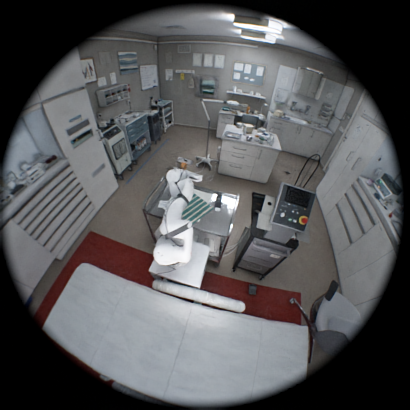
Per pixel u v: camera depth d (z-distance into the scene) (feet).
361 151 5.409
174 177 2.740
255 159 8.503
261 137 8.216
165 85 12.851
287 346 2.496
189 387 2.011
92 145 6.159
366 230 4.646
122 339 2.490
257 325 2.840
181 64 11.230
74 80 4.176
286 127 11.514
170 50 10.476
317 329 3.129
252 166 8.871
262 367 2.248
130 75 9.045
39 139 4.589
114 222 7.156
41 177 4.268
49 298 4.448
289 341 2.561
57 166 4.706
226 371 2.229
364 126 5.176
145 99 11.706
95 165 6.662
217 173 10.179
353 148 5.976
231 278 5.735
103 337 2.460
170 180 2.786
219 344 2.574
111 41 6.350
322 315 3.237
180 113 14.618
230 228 4.099
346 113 8.729
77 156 5.541
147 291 3.240
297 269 5.993
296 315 4.748
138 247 6.389
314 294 5.237
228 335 2.701
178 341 2.589
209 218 4.599
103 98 7.247
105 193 7.809
